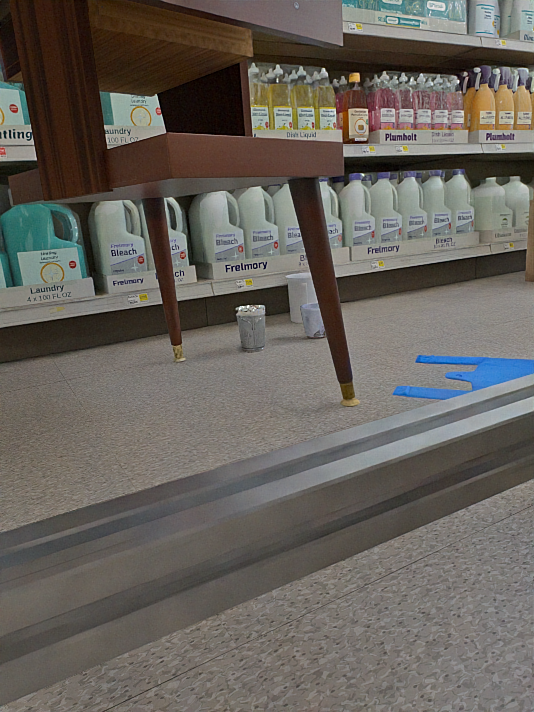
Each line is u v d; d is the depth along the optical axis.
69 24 0.682
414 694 0.378
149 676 0.410
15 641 0.195
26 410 1.032
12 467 0.789
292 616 0.459
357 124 1.824
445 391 0.958
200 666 0.415
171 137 0.613
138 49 0.805
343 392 0.927
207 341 1.485
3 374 1.304
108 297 1.448
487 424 0.284
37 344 1.446
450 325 1.457
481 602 0.459
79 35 0.673
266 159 0.720
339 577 0.503
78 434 0.894
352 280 1.912
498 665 0.396
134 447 0.826
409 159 2.180
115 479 0.728
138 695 0.394
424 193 2.009
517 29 2.139
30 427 0.942
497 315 1.534
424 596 0.471
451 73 2.403
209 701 0.385
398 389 0.986
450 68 2.319
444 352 1.208
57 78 0.737
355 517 0.257
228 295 1.690
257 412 0.932
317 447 0.272
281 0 0.691
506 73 2.133
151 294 1.502
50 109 0.773
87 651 0.198
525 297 1.764
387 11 1.817
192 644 0.437
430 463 0.265
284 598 0.481
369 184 1.982
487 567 0.501
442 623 0.439
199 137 0.639
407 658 0.408
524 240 2.216
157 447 0.820
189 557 0.211
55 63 0.731
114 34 0.733
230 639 0.439
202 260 1.717
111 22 0.715
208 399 1.017
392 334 1.407
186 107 1.045
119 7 0.720
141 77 0.964
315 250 0.850
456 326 1.441
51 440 0.878
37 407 1.045
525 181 2.888
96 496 0.686
